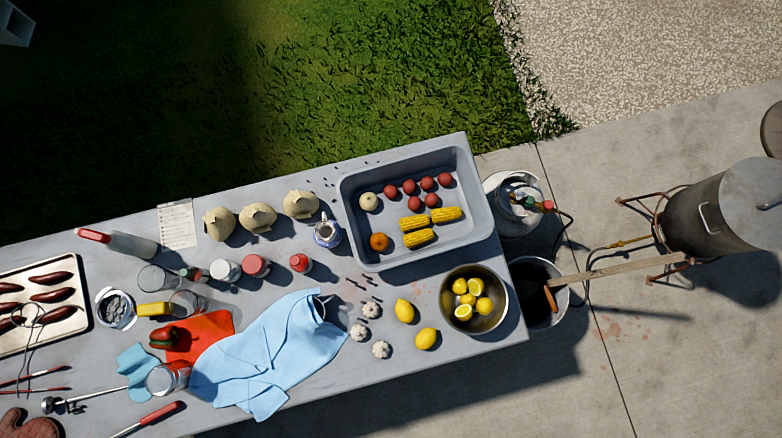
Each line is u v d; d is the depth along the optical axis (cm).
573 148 246.5
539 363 224.0
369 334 155.0
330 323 149.8
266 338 153.8
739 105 251.8
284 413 219.1
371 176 157.8
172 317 155.9
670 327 227.7
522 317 156.5
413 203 159.3
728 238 170.8
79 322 155.4
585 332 227.1
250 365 151.3
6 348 153.6
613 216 239.0
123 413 149.7
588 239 236.5
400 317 151.6
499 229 206.5
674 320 228.4
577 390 221.5
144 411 149.8
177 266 159.5
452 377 222.6
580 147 246.6
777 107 246.7
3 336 154.4
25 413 149.6
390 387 221.6
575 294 230.8
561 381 222.4
